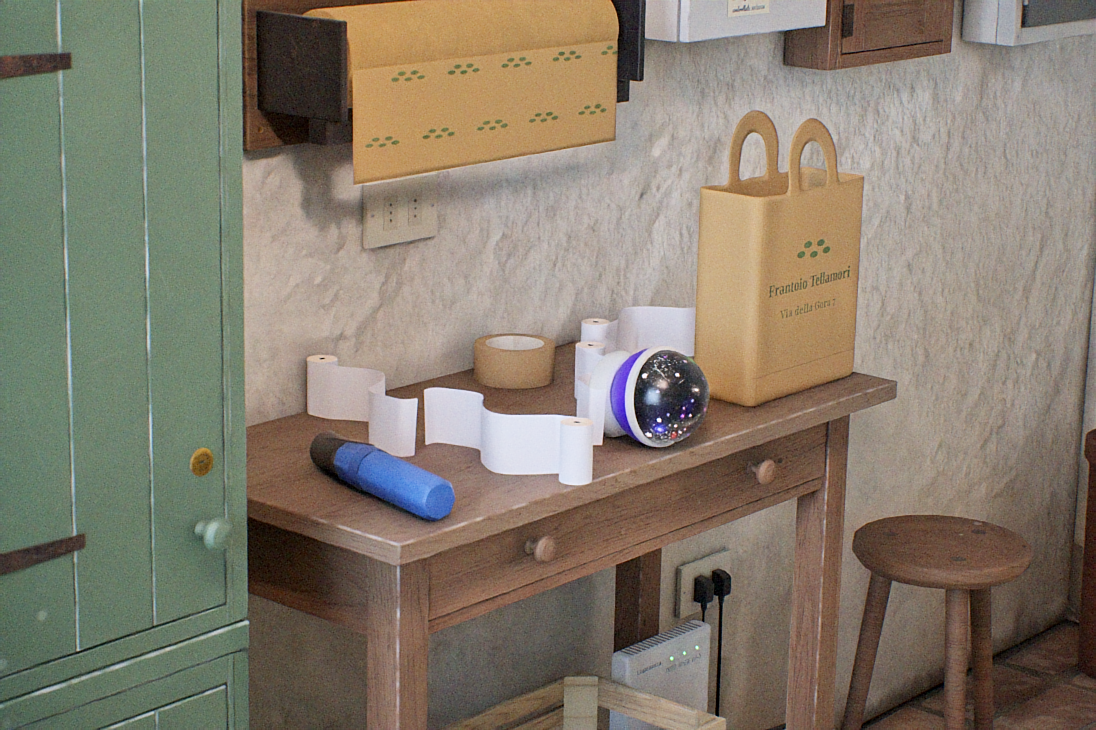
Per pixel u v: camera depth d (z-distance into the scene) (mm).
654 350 2893
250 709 3081
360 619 2683
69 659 2252
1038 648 4670
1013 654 4642
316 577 2721
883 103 3969
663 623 3755
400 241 3123
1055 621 4798
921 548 3814
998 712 4356
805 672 3337
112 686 2297
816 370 3209
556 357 3347
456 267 3231
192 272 2281
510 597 2786
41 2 2090
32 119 2106
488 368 3182
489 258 3279
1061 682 4506
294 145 2960
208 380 2322
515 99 3037
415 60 2885
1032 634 4731
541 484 2762
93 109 2155
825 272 3182
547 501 2722
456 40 2934
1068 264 4565
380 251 3112
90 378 2209
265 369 2991
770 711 4042
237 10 2267
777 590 3990
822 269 3175
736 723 3967
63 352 2179
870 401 3217
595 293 3470
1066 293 4581
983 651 3955
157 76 2205
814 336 3190
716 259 3102
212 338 2316
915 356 4195
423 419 3021
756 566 3928
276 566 2764
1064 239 4535
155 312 2254
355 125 2826
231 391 2350
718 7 3338
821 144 3137
